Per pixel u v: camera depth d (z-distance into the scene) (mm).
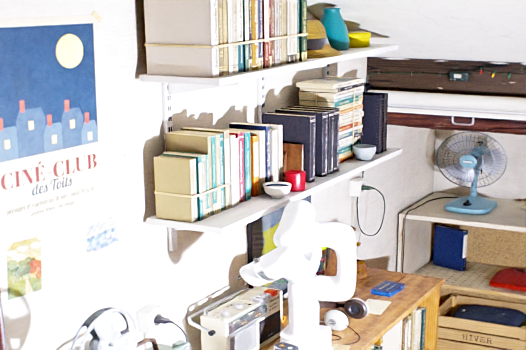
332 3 2920
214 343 2613
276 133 2650
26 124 1995
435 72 3400
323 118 2805
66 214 2151
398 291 3239
